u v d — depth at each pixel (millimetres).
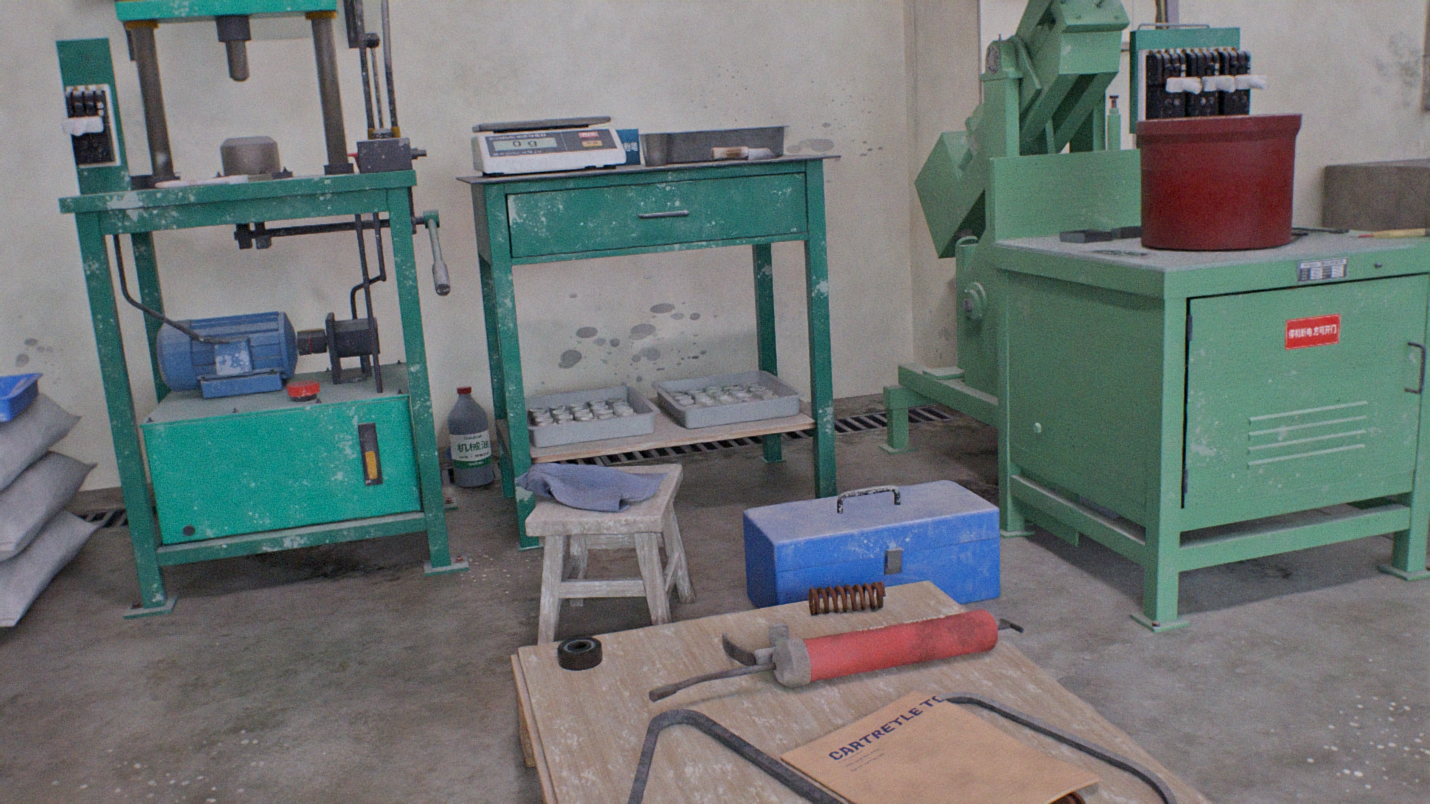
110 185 2233
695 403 2831
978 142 2704
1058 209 2339
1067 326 2099
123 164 2232
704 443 3375
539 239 2390
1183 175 1931
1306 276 1859
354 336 2526
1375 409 1957
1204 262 1815
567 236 2403
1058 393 2156
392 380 2521
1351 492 1989
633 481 1962
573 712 1474
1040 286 2173
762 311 2966
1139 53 2386
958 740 1314
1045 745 1322
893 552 2008
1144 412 1902
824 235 2547
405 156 2233
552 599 1911
